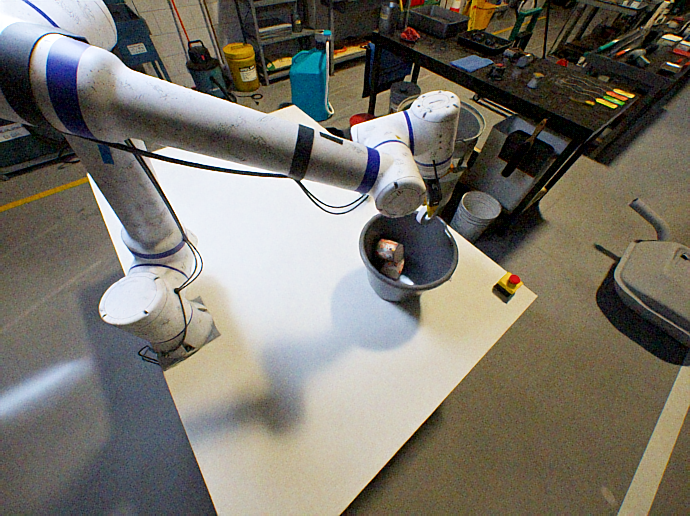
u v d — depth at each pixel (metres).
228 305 0.993
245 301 1.005
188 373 0.856
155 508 1.251
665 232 1.906
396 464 1.380
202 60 2.903
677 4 5.100
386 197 0.472
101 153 0.490
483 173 2.193
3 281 1.870
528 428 1.495
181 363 0.872
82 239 2.099
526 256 2.181
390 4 2.110
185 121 0.349
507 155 1.890
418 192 0.471
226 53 3.183
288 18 3.672
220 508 0.681
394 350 0.924
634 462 1.426
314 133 0.421
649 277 1.726
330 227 1.228
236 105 0.381
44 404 1.467
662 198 2.661
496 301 1.047
